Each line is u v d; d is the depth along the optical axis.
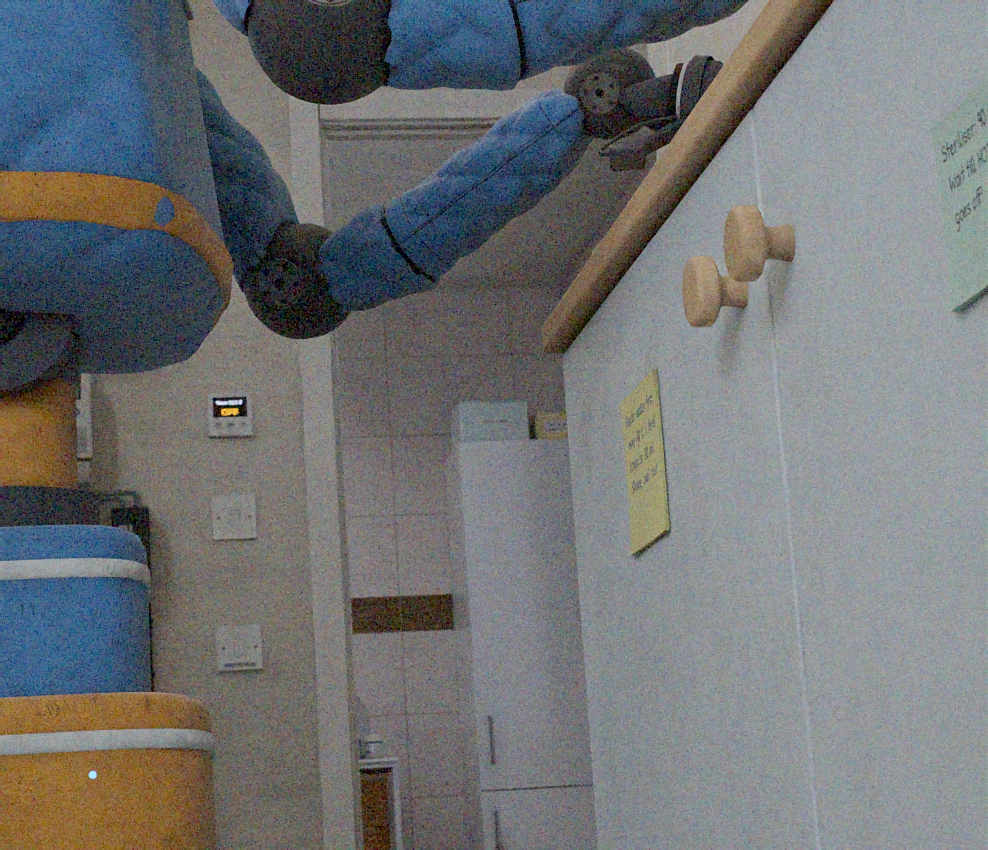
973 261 0.919
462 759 7.104
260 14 1.328
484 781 6.790
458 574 7.075
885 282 1.029
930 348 0.976
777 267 1.193
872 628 1.061
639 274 1.498
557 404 7.409
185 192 1.514
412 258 1.834
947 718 0.969
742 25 2.381
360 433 7.293
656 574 1.475
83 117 1.457
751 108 1.249
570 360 1.726
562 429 7.090
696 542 1.373
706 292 1.234
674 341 1.412
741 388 1.266
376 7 1.321
